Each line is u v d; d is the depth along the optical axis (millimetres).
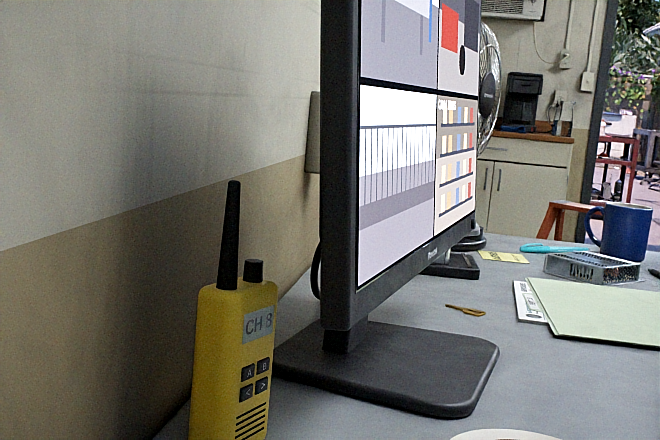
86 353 486
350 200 500
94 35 450
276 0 860
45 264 424
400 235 619
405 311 965
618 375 799
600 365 826
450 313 975
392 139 584
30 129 394
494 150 4907
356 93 500
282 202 1008
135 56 509
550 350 862
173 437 571
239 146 777
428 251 724
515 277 1219
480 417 659
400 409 660
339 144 495
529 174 4894
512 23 5278
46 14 397
